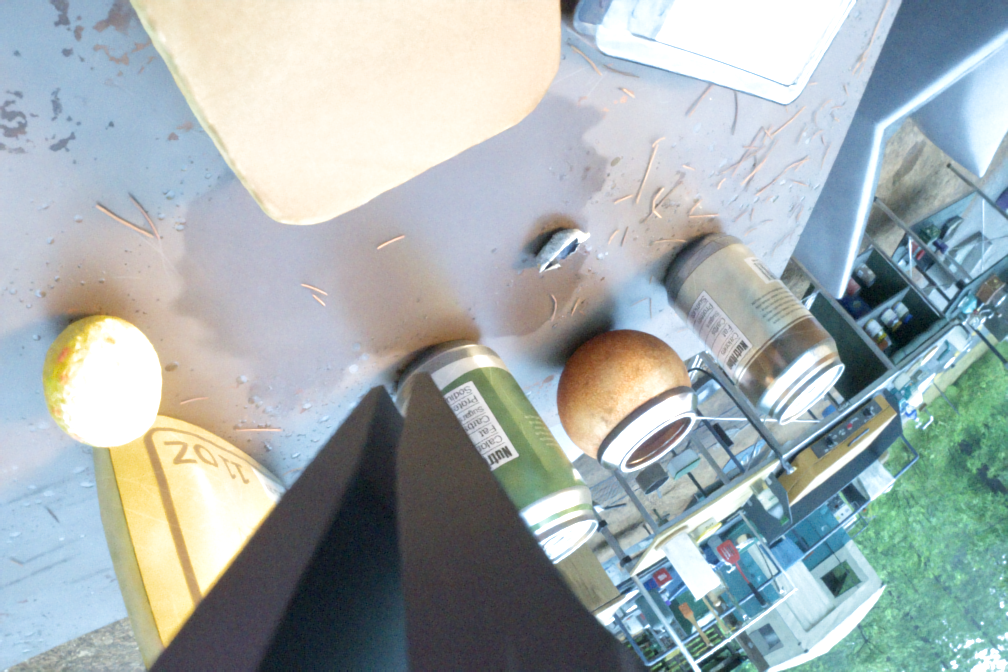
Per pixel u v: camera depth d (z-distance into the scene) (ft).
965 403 56.205
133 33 0.516
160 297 0.775
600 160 1.027
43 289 0.656
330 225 0.849
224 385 0.964
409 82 0.588
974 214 15.598
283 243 0.828
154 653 0.701
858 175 3.758
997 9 3.283
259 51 0.482
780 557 10.135
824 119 1.274
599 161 1.028
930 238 10.363
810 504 8.984
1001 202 15.816
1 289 0.620
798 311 1.238
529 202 1.020
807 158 1.363
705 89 1.016
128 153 0.607
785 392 1.202
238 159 0.541
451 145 0.670
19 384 0.726
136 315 0.771
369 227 0.889
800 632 17.651
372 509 0.182
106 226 0.654
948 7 3.378
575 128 0.944
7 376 0.705
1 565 0.960
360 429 0.199
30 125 0.518
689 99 1.017
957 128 4.685
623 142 1.021
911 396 8.618
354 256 0.915
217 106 0.494
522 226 1.056
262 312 0.898
